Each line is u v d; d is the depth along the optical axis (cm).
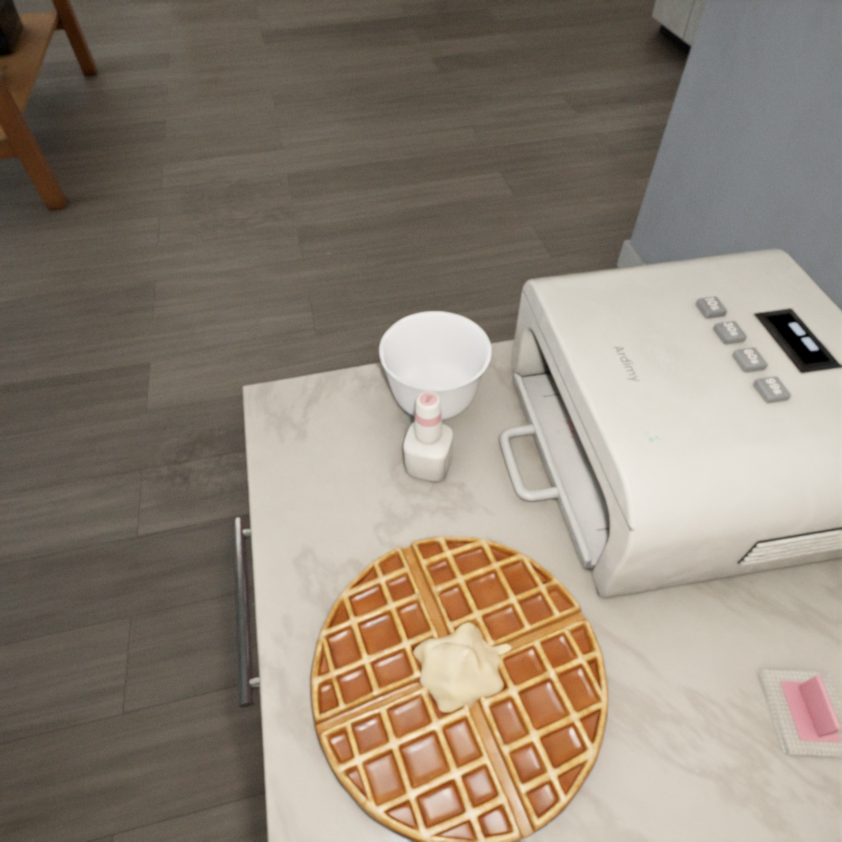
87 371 159.5
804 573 40.9
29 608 119.1
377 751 32.9
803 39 108.7
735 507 33.6
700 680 36.7
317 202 209.5
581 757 32.6
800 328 39.9
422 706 34.7
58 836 95.9
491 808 31.3
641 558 34.9
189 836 95.5
